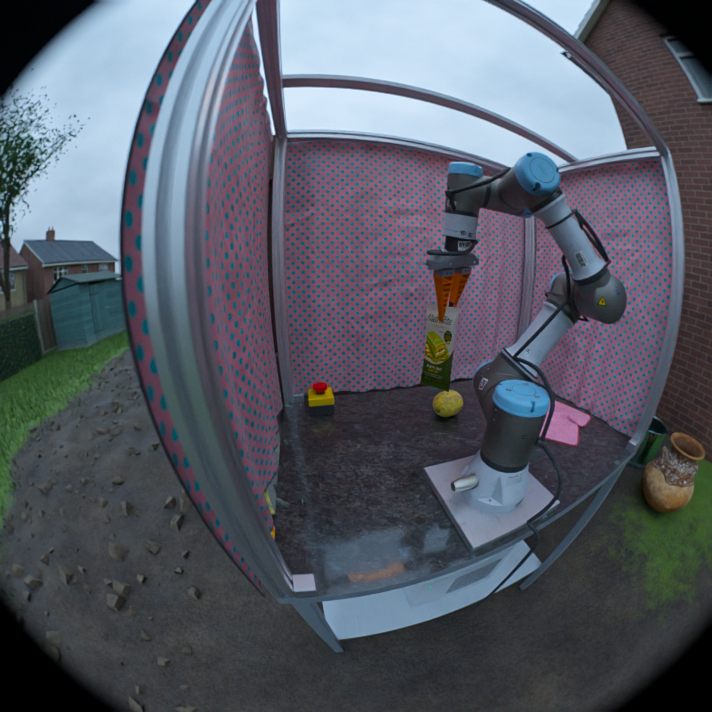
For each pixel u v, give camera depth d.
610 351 0.532
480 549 0.287
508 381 0.364
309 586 0.224
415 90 0.350
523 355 0.405
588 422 0.562
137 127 0.069
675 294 0.286
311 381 0.780
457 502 0.371
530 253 0.779
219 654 0.368
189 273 0.109
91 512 0.765
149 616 0.396
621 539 0.681
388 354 0.806
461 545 0.301
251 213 0.388
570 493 0.348
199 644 0.380
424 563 0.278
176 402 0.123
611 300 0.252
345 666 0.430
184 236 0.100
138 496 1.083
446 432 0.605
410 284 0.758
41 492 0.573
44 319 3.650
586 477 0.374
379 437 0.595
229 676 0.277
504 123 0.413
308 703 0.235
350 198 0.653
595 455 0.429
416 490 0.427
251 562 0.179
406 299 0.773
